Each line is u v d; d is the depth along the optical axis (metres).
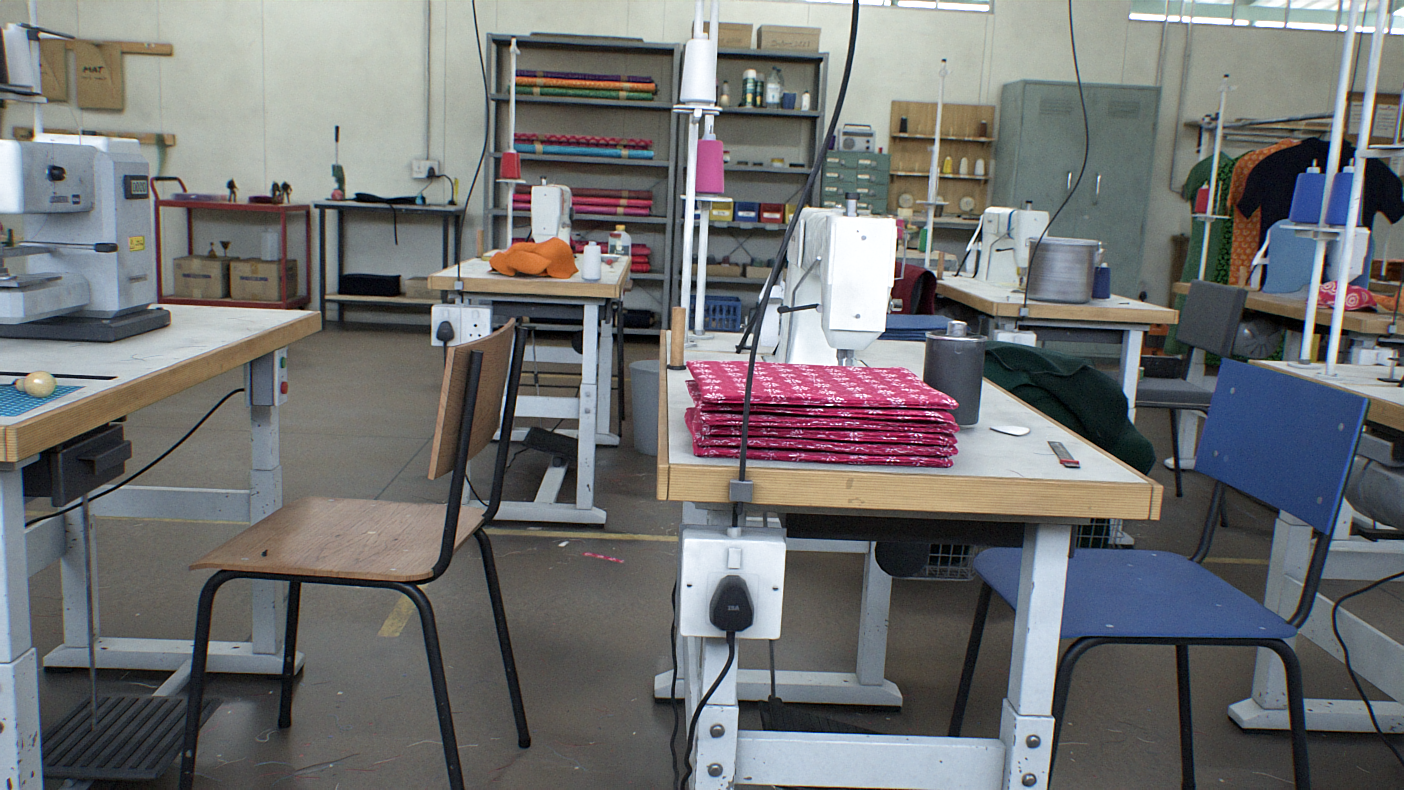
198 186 8.085
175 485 3.916
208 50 7.931
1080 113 7.708
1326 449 1.756
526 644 2.738
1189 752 2.178
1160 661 2.828
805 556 3.498
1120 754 2.339
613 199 7.700
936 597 3.199
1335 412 1.751
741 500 1.288
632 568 3.312
